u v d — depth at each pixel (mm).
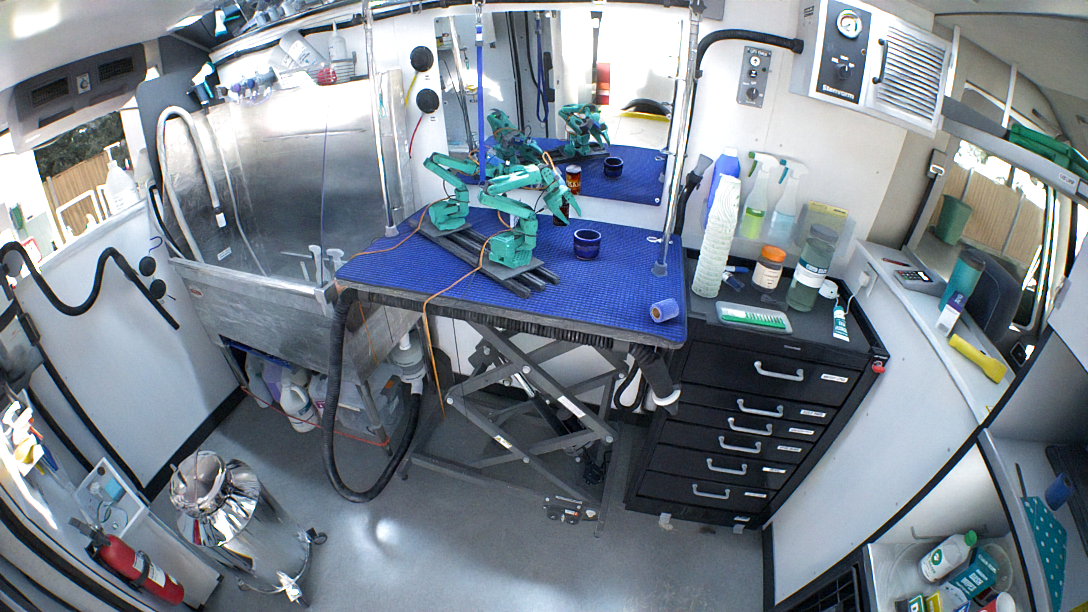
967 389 494
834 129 897
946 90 628
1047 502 249
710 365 1001
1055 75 311
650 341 833
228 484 876
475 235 1159
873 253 978
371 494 1426
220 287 1274
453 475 1577
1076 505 198
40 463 609
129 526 712
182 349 1475
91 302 946
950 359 566
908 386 722
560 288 961
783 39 741
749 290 1110
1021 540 230
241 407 1841
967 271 618
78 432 913
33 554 277
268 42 1169
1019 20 258
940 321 637
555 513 1408
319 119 1352
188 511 754
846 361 862
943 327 631
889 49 572
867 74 635
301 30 1097
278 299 1177
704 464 1224
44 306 759
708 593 1178
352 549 1306
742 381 998
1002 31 355
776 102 917
